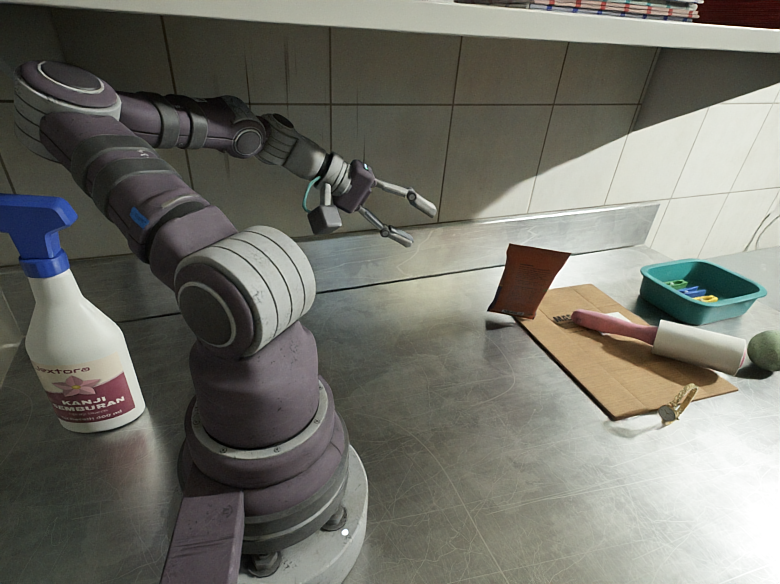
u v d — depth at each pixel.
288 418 0.300
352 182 0.498
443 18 0.354
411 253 0.800
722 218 1.132
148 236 0.267
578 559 0.406
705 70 0.733
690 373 0.636
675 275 0.859
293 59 0.588
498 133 0.761
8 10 0.356
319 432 0.320
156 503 0.426
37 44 0.413
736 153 1.023
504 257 0.892
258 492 0.308
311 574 0.336
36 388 0.542
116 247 0.625
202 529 0.281
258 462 0.296
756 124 0.997
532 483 0.470
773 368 0.636
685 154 0.962
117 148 0.286
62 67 0.302
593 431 0.537
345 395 0.563
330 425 0.333
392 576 0.383
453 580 0.383
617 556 0.410
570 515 0.442
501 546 0.411
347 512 0.380
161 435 0.493
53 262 0.400
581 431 0.536
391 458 0.486
